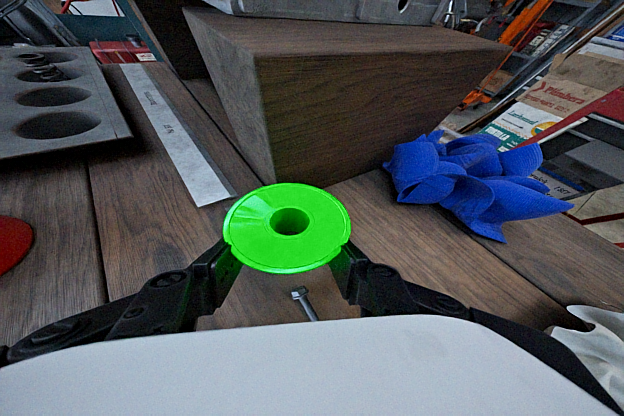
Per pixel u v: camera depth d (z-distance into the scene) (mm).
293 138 100
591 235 198
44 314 109
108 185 169
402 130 157
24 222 137
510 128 1608
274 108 77
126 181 174
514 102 1649
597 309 120
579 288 158
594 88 1198
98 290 120
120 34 1035
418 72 99
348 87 85
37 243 133
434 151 166
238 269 96
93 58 261
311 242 89
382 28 109
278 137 93
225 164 202
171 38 266
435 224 184
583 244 189
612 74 1117
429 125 176
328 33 84
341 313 127
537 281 158
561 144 1661
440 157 182
